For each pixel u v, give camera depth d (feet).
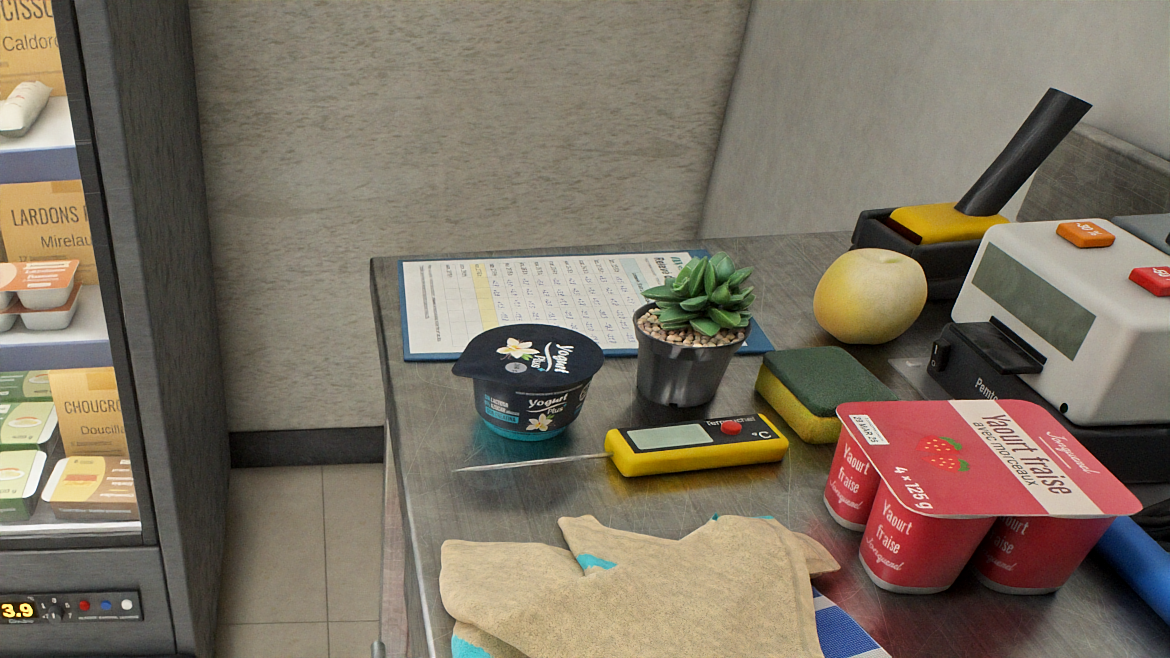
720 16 5.591
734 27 5.623
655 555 2.035
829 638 1.921
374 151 6.159
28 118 4.523
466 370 2.456
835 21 4.671
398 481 2.593
